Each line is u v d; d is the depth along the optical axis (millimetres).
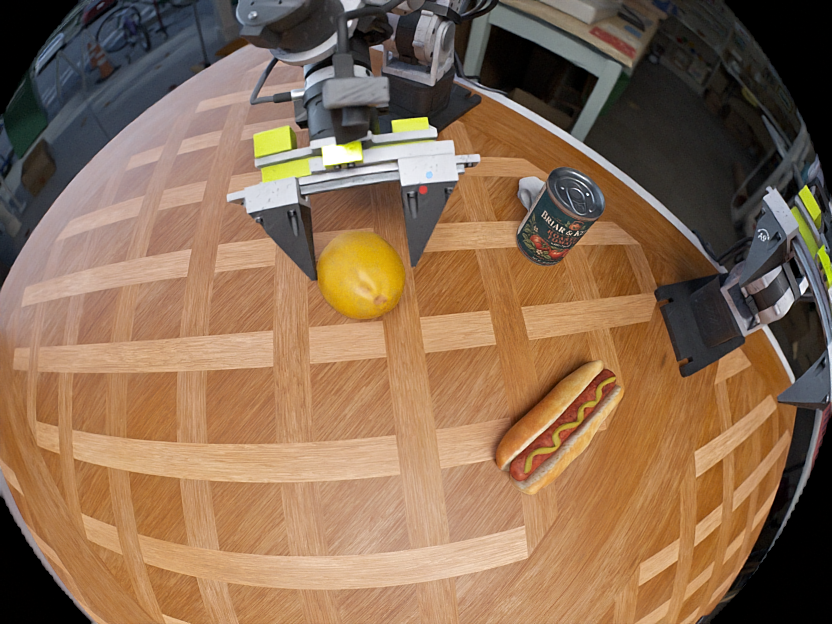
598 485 288
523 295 365
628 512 275
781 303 201
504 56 1367
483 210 406
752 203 1314
